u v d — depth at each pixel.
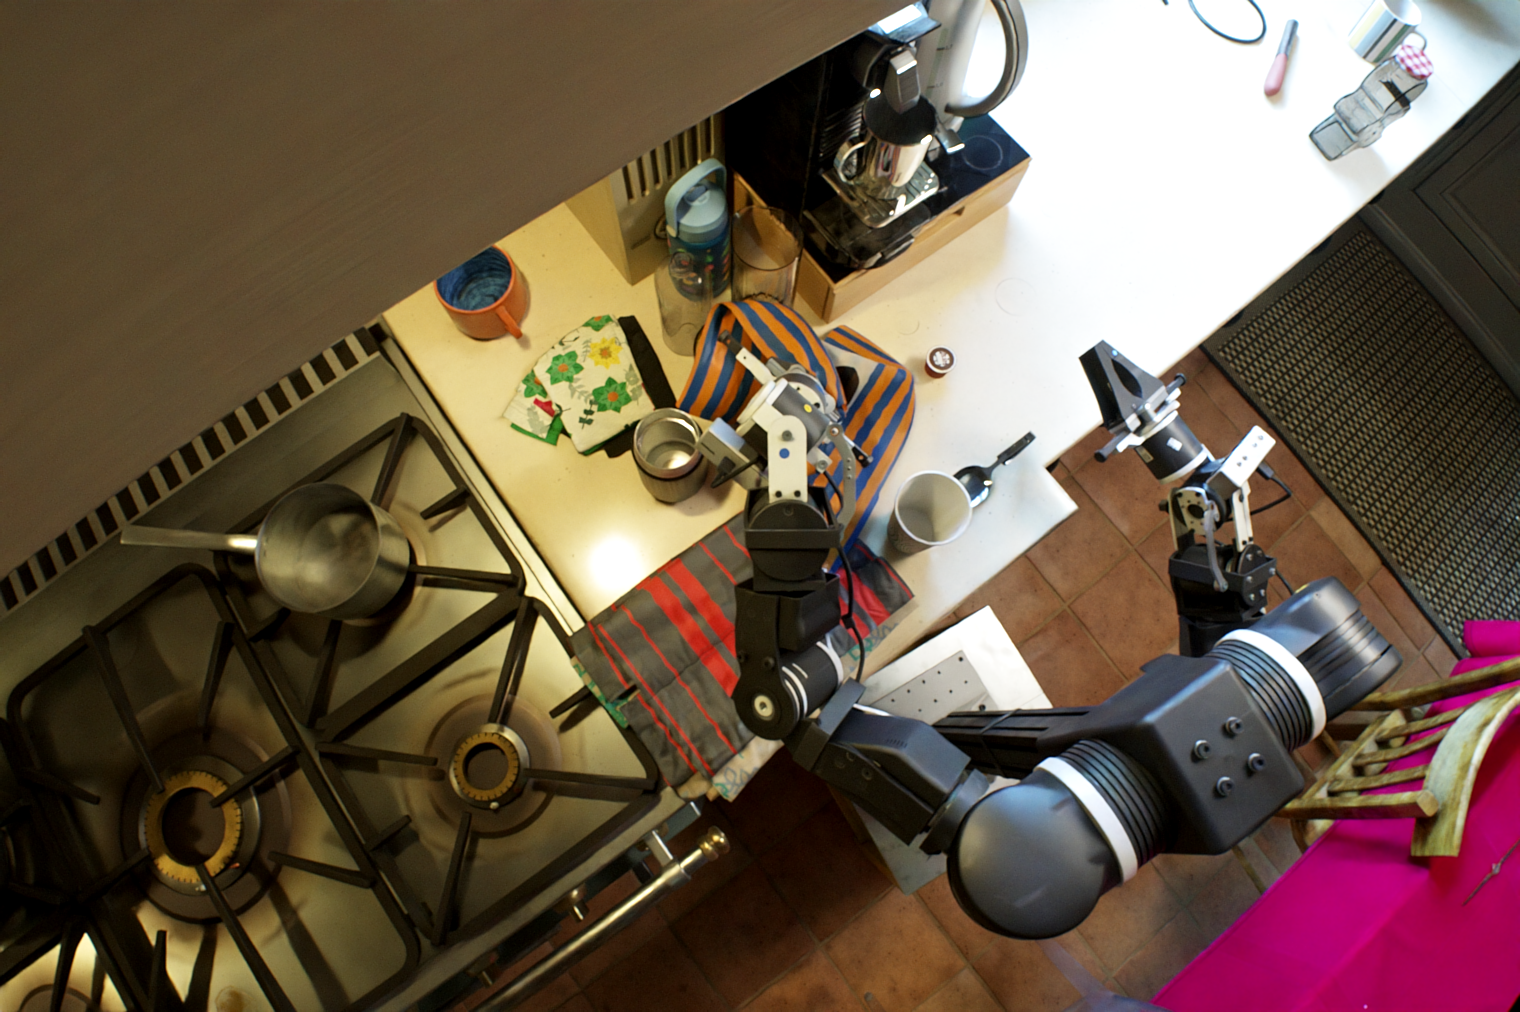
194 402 0.090
